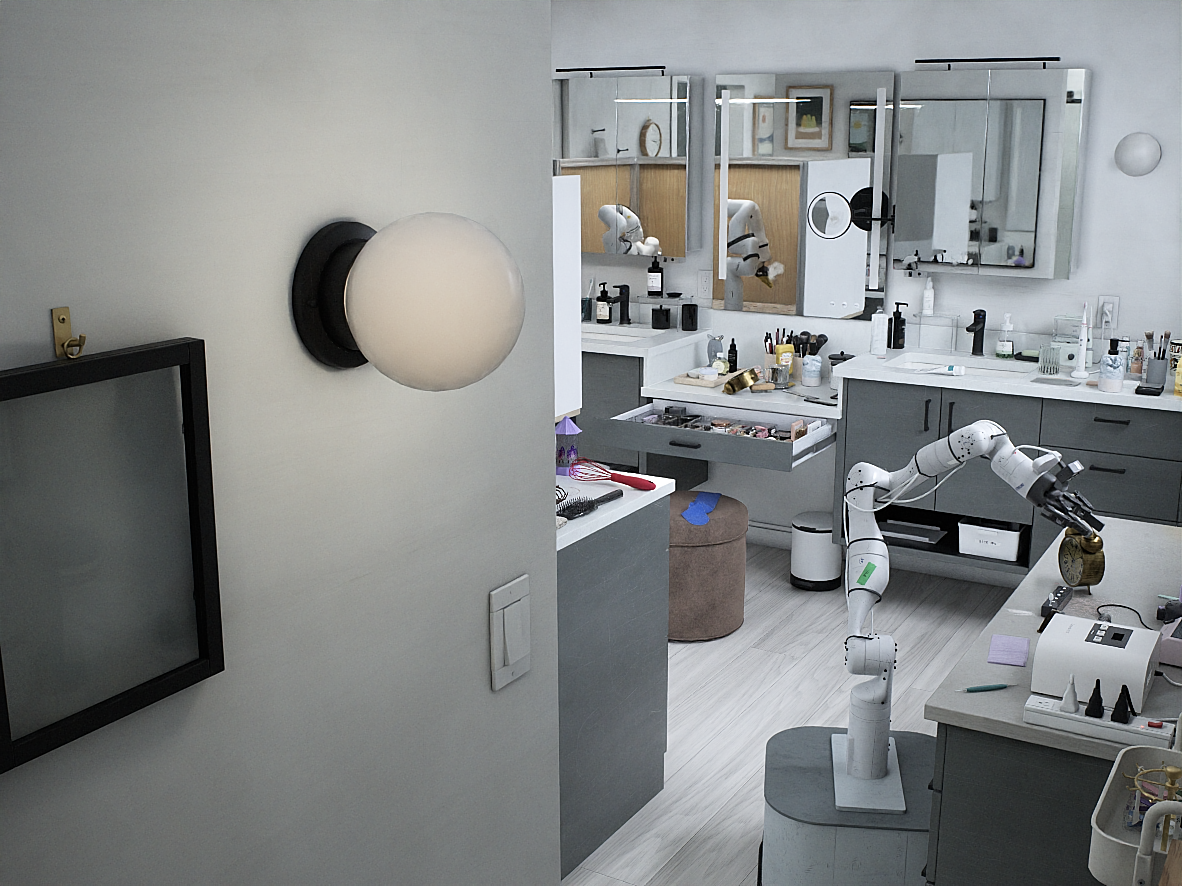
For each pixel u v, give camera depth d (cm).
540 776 152.1
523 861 151.0
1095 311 461.3
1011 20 455.0
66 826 93.5
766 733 379.6
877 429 455.2
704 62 518.9
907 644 444.4
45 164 85.5
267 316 105.1
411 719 128.7
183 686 99.3
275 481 108.2
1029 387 422.6
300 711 114.3
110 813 97.0
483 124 127.0
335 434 113.9
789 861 279.3
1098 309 460.1
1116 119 444.0
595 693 308.0
